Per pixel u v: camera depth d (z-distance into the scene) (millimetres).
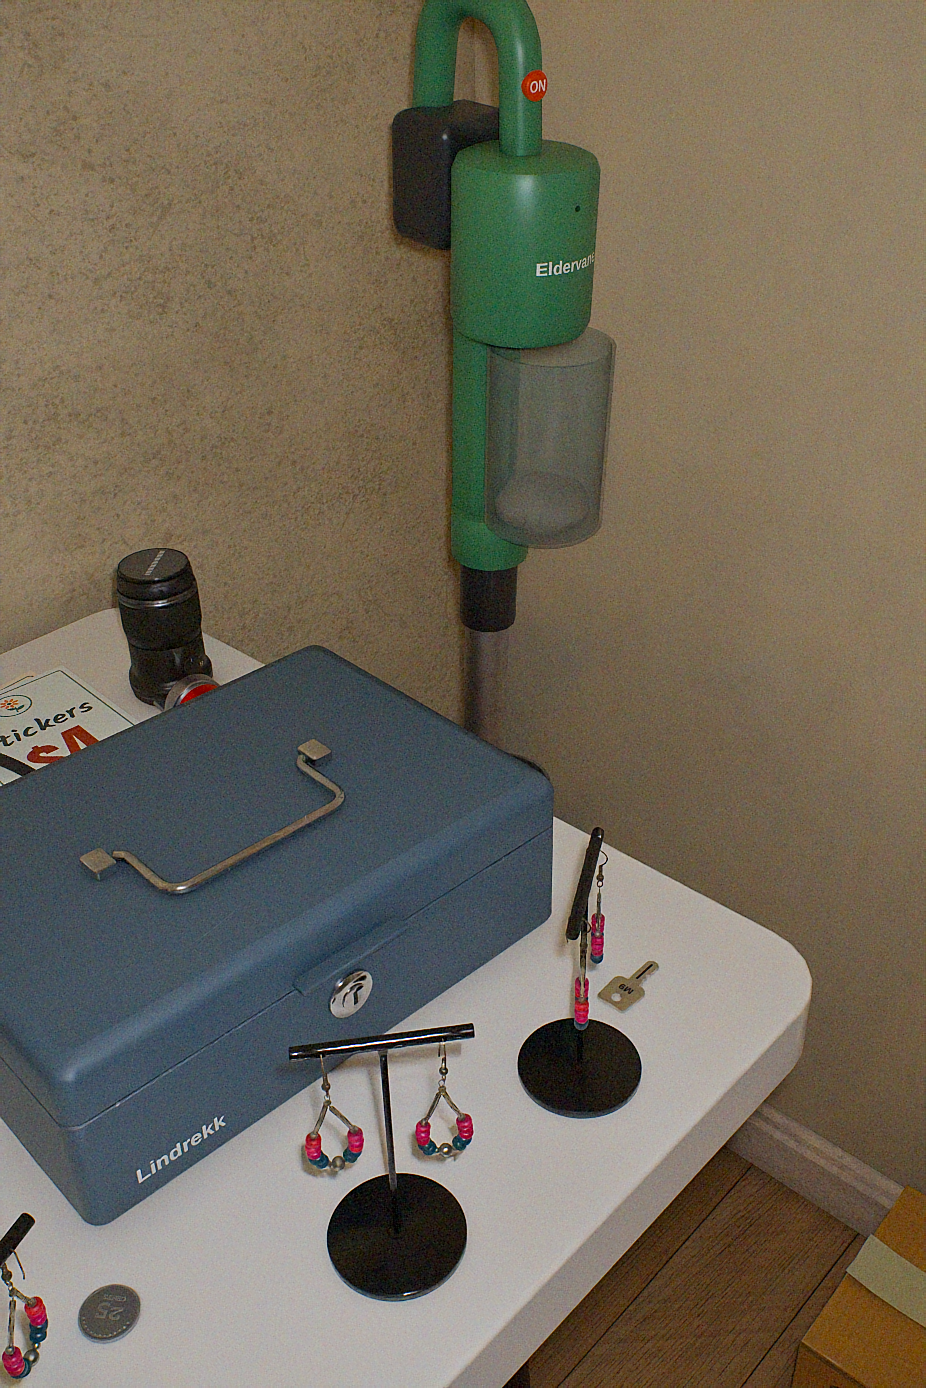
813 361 1025
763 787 1242
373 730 703
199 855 619
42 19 844
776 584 1136
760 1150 1444
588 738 1381
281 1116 608
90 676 933
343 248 1093
